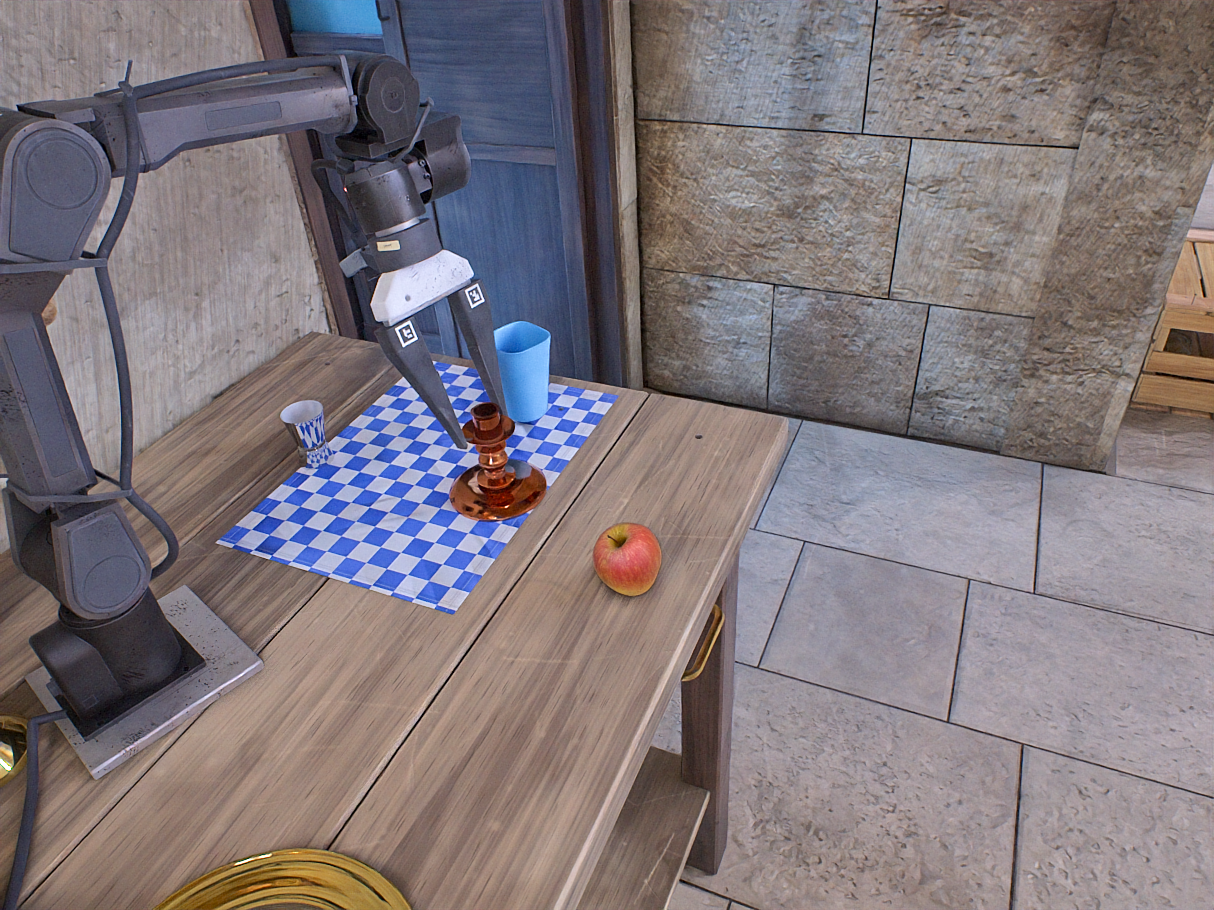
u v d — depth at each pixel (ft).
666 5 6.603
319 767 2.174
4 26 2.674
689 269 7.810
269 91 2.117
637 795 4.325
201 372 3.606
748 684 5.793
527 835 2.000
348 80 2.267
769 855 4.856
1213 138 5.726
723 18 6.497
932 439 7.862
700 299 7.924
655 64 6.891
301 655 2.469
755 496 2.974
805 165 6.870
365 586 2.672
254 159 3.643
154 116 1.911
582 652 2.423
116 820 2.087
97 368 3.171
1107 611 6.150
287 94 2.150
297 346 3.925
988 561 6.581
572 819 2.026
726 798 4.551
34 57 2.770
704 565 2.671
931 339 7.280
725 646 3.699
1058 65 5.841
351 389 3.605
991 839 4.861
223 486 3.121
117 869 1.988
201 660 2.405
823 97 6.541
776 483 7.472
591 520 2.866
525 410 3.280
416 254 2.559
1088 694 5.589
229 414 3.501
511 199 7.360
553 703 2.290
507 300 7.986
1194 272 7.932
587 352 7.937
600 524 2.848
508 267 7.772
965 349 7.208
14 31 2.702
